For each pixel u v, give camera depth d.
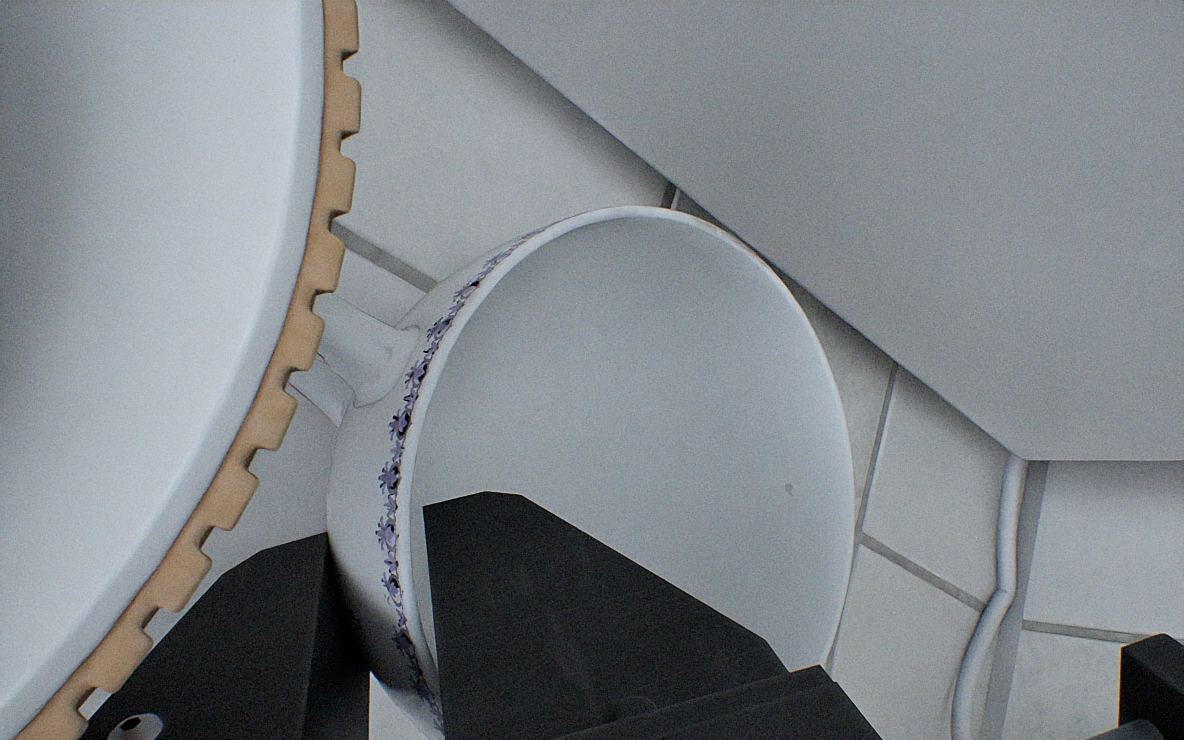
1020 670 0.312
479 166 0.195
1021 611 0.319
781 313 0.172
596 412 0.198
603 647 0.103
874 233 0.197
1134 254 0.177
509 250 0.134
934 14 0.138
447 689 0.101
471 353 0.178
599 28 0.163
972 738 0.306
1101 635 0.300
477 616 0.114
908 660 0.285
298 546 0.142
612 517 0.201
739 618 0.188
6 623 0.052
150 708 0.108
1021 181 0.167
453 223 0.190
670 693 0.094
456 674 0.103
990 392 0.253
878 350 0.281
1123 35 0.130
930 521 0.295
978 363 0.239
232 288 0.057
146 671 0.117
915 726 0.286
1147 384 0.222
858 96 0.159
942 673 0.296
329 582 0.136
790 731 0.076
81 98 0.081
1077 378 0.230
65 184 0.085
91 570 0.050
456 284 0.136
